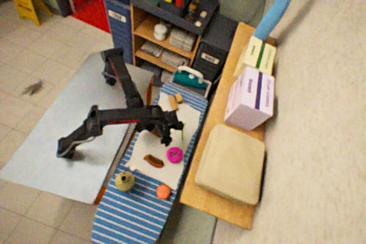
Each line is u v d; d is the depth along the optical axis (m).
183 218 1.094
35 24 2.335
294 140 0.413
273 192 0.409
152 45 1.989
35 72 2.045
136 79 1.232
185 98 1.306
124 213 0.903
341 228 0.245
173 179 1.032
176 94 1.258
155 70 2.158
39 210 1.513
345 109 0.317
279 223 0.354
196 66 1.753
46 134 0.944
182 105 1.271
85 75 1.152
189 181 0.440
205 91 1.397
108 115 0.673
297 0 0.767
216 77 2.489
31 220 1.473
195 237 0.765
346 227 0.240
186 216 1.046
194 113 1.265
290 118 0.463
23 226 1.445
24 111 1.832
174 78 1.332
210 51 1.549
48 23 2.392
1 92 1.861
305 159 0.358
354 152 0.271
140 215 0.916
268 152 0.496
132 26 1.596
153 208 0.944
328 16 0.490
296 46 0.599
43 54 2.171
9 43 2.128
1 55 2.039
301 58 0.535
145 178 1.000
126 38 1.757
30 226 1.455
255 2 1.593
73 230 1.508
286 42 0.694
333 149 0.307
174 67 1.918
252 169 0.426
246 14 1.698
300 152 0.379
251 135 0.545
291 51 0.619
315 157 0.337
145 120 0.742
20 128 1.754
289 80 0.550
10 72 1.976
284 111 0.505
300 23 0.643
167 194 0.932
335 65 0.386
